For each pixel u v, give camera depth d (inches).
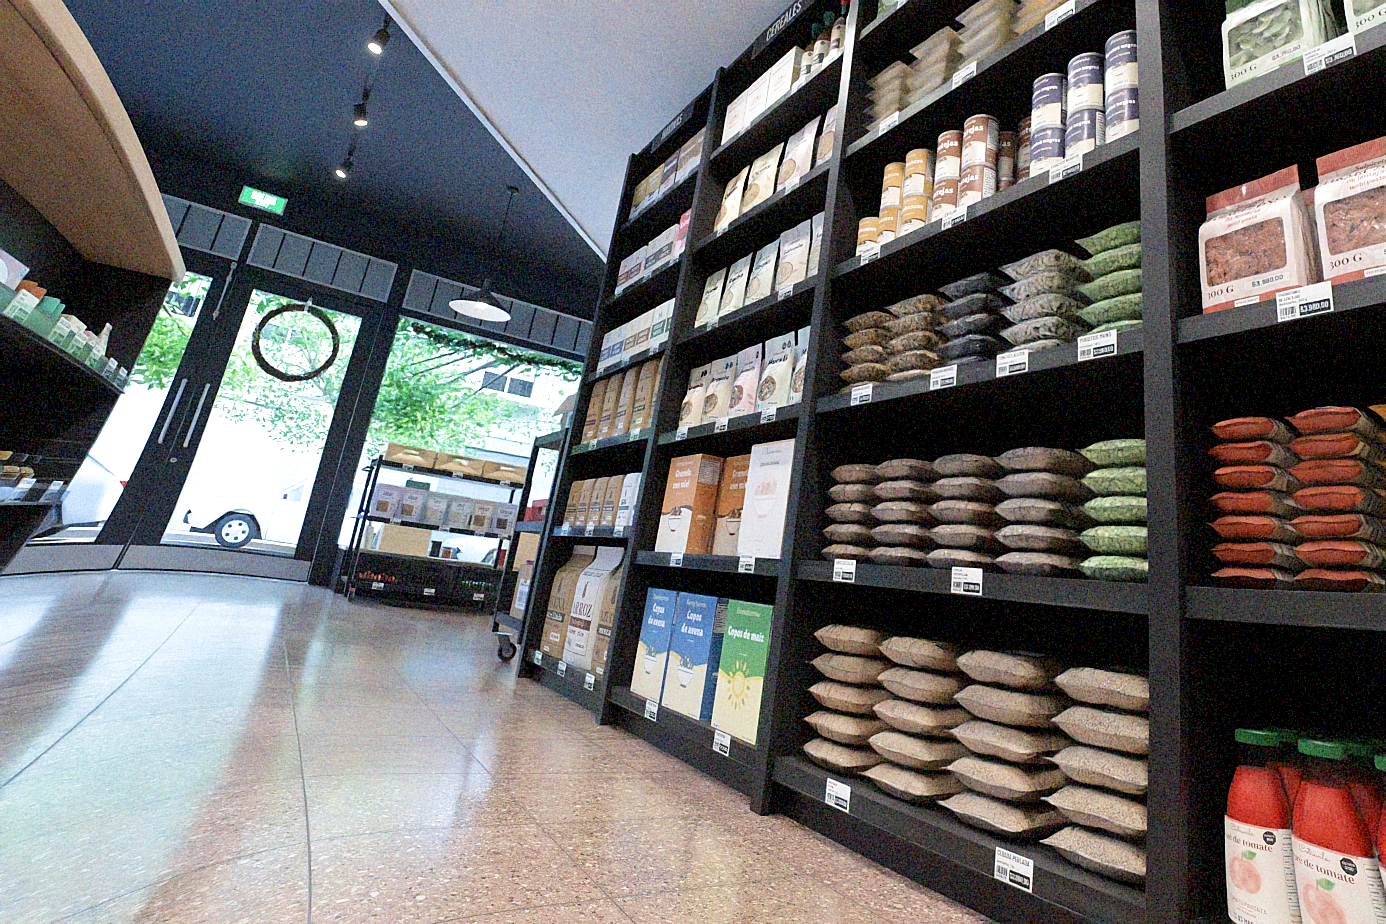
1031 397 54.41
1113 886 35.20
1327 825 29.17
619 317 123.72
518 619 111.08
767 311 80.10
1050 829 42.00
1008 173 59.86
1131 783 36.31
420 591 192.57
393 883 35.99
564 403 129.14
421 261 254.38
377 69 169.31
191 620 115.77
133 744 56.48
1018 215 54.93
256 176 227.55
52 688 75.10
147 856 39.88
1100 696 39.09
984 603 62.96
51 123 42.09
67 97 39.18
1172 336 39.05
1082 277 51.03
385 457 194.31
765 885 41.59
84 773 52.02
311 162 215.48
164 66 176.63
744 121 97.53
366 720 66.88
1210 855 33.79
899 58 78.92
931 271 65.78
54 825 45.23
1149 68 44.82
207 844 40.22
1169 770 33.04
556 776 58.33
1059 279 49.07
